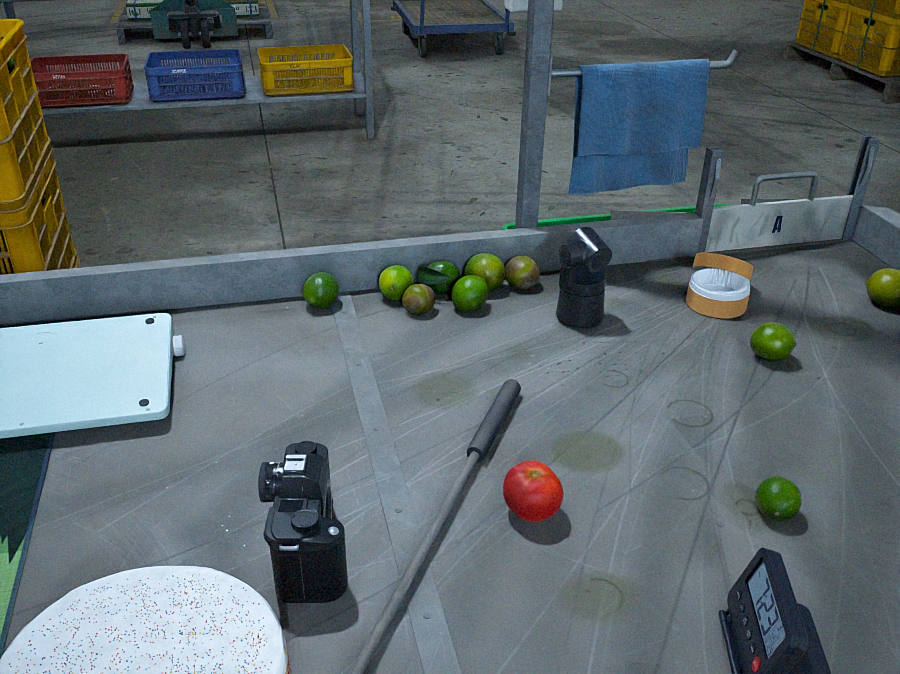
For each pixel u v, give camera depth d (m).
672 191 3.590
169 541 0.880
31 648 0.692
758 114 4.523
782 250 1.484
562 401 1.097
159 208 3.369
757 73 5.235
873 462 1.002
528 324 1.260
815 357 1.194
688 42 5.915
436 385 1.123
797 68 5.350
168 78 3.779
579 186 1.394
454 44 5.774
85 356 1.097
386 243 1.326
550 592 0.829
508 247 1.364
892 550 0.882
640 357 1.188
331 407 1.079
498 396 1.067
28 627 0.708
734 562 0.865
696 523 0.912
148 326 1.153
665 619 0.803
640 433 1.043
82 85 3.710
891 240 1.424
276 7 6.754
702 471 0.984
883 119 4.478
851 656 0.771
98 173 3.679
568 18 6.544
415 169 3.769
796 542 0.890
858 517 0.923
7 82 1.757
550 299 1.325
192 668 0.679
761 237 1.482
